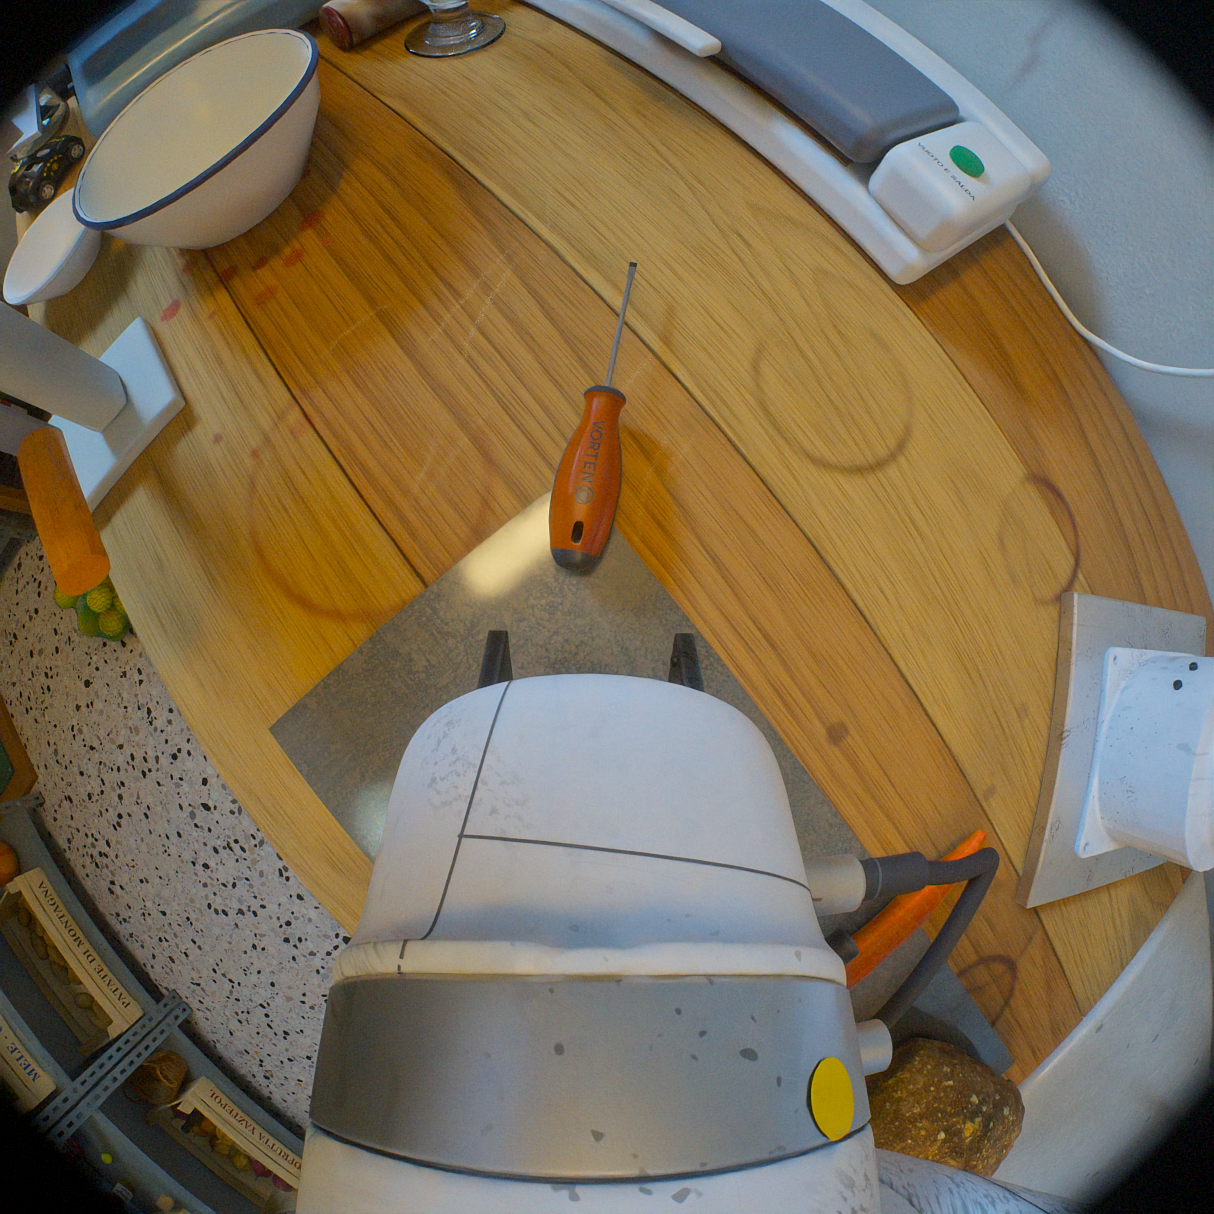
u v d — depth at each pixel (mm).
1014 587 251
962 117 194
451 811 75
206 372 230
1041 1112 272
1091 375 263
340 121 240
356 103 241
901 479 248
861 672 243
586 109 249
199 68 170
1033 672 250
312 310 235
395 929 60
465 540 235
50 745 1011
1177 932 288
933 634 246
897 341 252
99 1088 559
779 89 193
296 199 236
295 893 1050
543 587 234
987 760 246
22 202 200
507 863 66
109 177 175
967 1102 177
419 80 244
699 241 248
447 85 245
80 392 179
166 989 1001
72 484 141
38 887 825
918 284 255
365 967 50
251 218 220
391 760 227
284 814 224
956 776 244
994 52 166
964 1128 165
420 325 237
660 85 253
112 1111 675
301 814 225
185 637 225
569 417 240
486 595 232
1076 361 262
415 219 240
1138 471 263
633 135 249
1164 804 176
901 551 247
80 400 182
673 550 240
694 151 251
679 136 251
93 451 212
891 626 245
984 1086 186
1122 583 257
